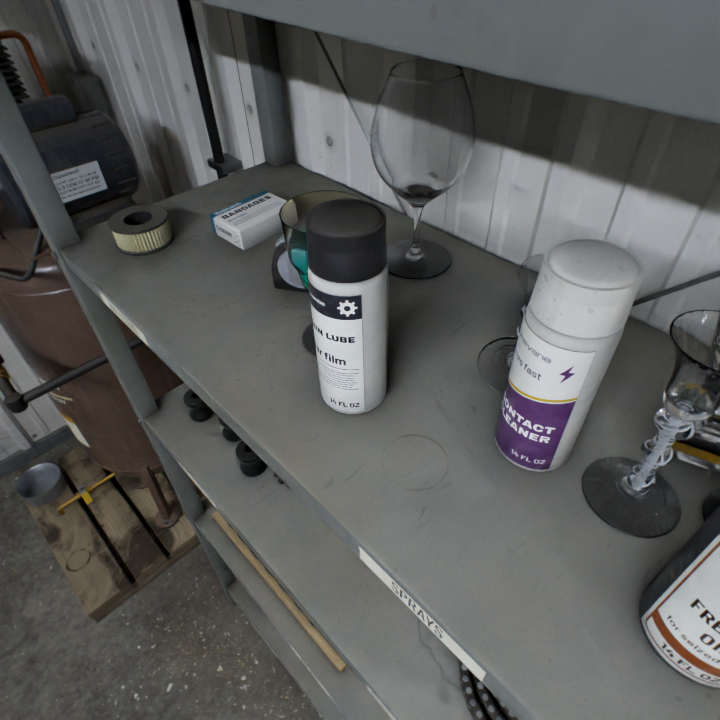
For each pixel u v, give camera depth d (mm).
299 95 829
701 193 503
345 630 703
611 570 383
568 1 112
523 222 663
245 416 497
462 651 353
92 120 1002
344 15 158
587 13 111
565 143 555
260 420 492
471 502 425
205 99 967
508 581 378
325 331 428
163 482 1819
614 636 351
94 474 1851
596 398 503
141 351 1312
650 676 334
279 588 1108
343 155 847
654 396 503
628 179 541
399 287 641
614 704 324
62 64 1468
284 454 463
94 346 1229
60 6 1291
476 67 135
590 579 378
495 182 664
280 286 638
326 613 719
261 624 1440
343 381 461
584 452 458
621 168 545
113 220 708
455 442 468
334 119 825
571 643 348
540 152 600
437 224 775
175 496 1777
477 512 418
